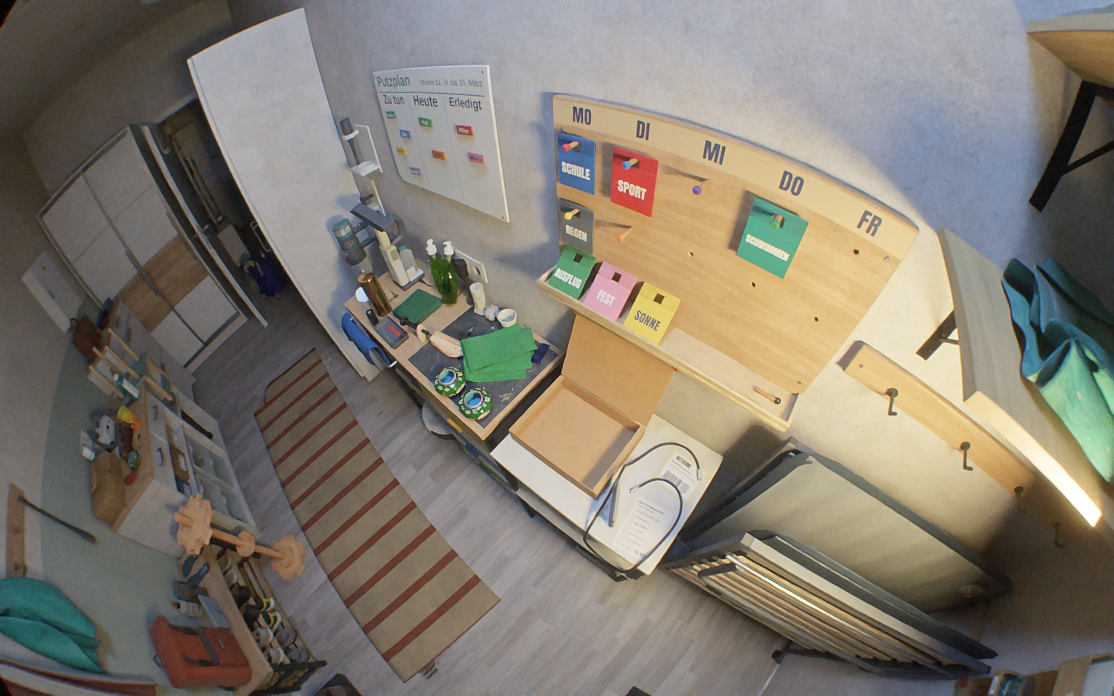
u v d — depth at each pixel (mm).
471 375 1085
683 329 730
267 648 899
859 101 284
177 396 1420
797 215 426
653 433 1014
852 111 299
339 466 1768
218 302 2192
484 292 1278
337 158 1277
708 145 443
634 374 914
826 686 744
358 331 1267
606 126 522
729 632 1281
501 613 1370
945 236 283
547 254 897
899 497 598
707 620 1329
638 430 954
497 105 650
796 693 848
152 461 848
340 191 1382
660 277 678
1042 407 138
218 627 720
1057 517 245
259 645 866
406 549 1525
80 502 447
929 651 372
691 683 1145
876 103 271
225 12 1110
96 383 885
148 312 1577
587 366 994
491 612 1370
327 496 1653
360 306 1309
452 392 1035
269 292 2568
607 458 968
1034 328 178
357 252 1410
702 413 915
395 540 1547
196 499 907
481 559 1525
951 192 265
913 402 450
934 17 148
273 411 1960
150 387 1249
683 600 1398
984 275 239
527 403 1240
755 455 877
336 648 1158
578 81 511
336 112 1106
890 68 230
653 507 884
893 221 332
